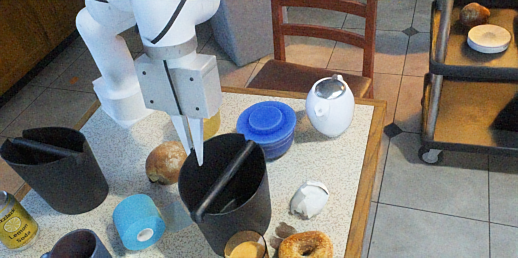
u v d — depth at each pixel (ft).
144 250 2.708
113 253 2.722
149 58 2.201
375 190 5.796
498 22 5.266
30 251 2.817
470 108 5.925
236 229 2.394
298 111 3.436
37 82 8.761
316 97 2.981
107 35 3.187
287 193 2.876
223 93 3.725
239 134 2.586
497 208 5.364
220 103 2.296
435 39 5.189
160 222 2.663
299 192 2.740
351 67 7.757
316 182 2.817
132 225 2.550
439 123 5.803
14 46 8.064
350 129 3.220
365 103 3.399
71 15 9.262
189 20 2.028
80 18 3.103
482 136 5.544
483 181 5.672
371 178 2.871
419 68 7.486
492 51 4.833
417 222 5.372
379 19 8.751
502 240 5.058
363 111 3.338
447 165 5.933
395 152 6.219
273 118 2.981
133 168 3.228
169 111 2.281
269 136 2.912
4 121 7.975
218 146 2.604
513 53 4.813
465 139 5.546
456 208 5.440
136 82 3.532
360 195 2.786
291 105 3.498
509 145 5.384
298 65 5.356
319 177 2.937
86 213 2.981
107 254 2.496
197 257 2.623
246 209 2.343
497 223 5.220
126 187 3.103
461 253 5.011
